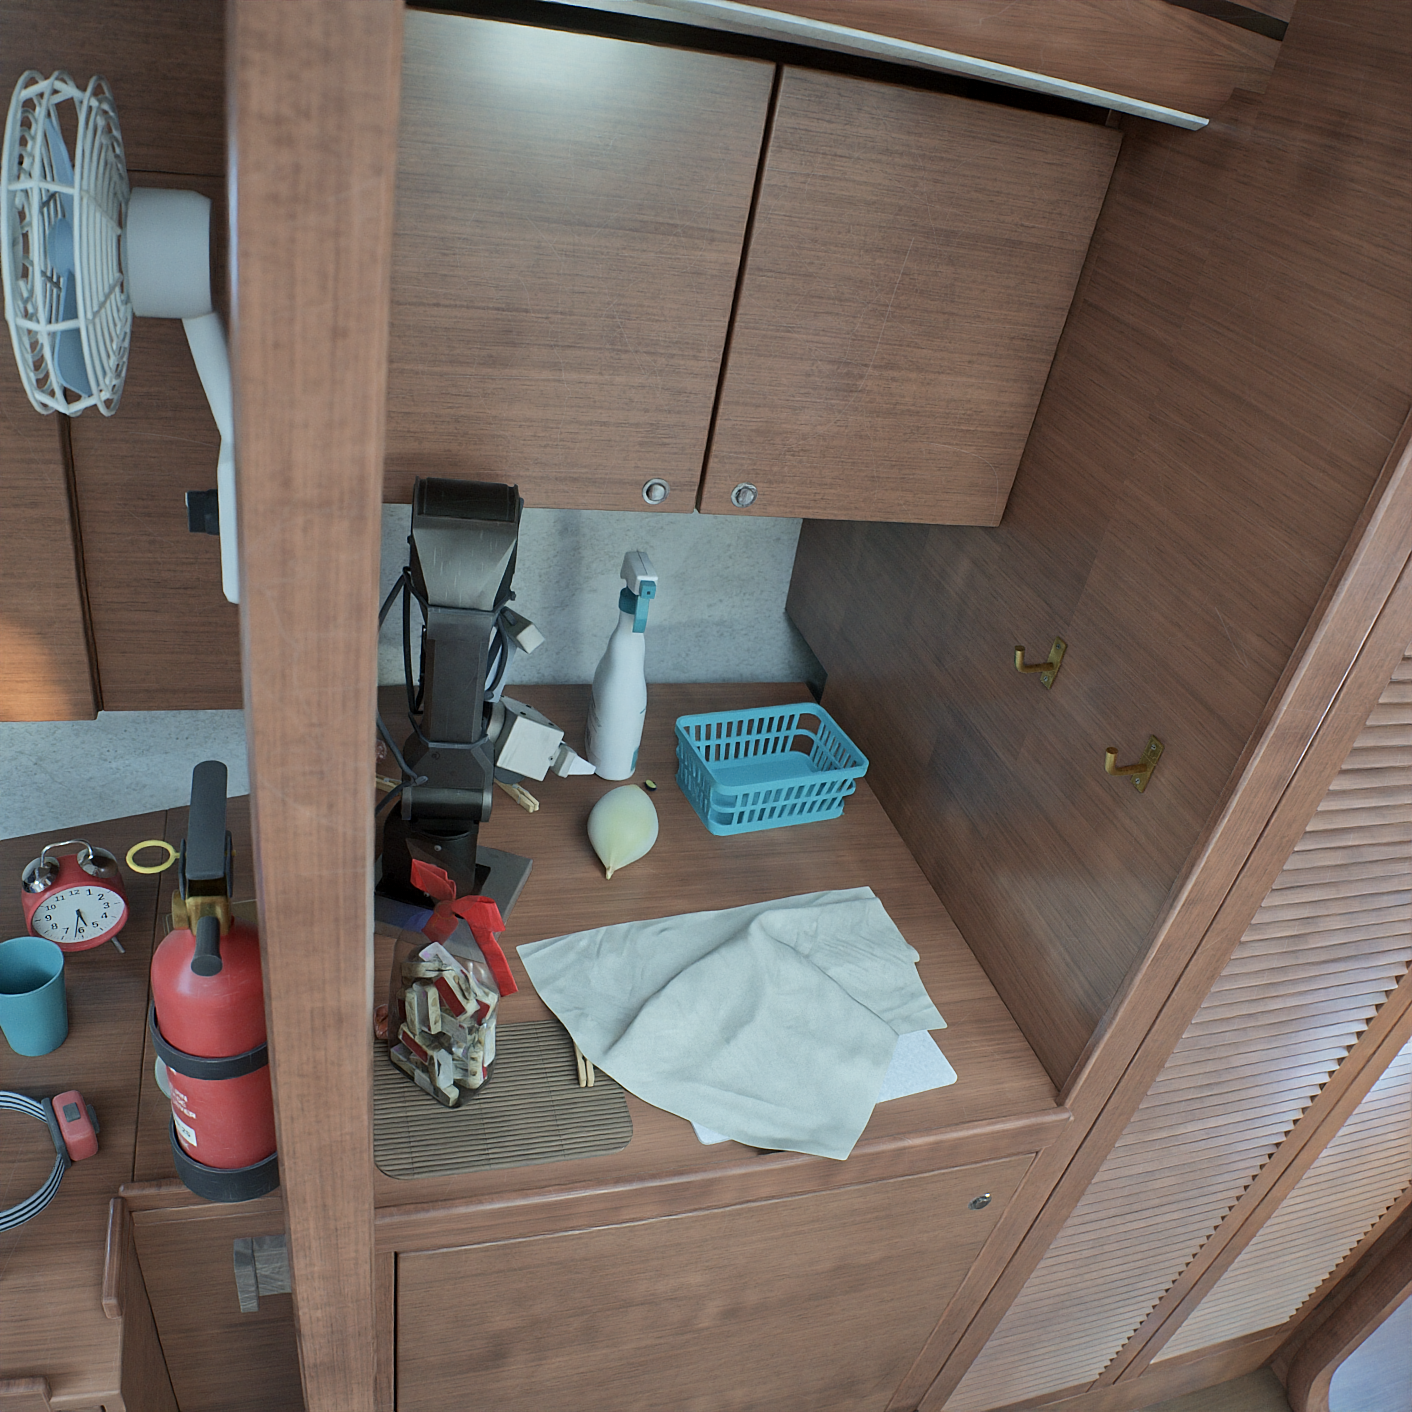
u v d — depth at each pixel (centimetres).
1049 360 108.1
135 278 58.7
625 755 136.6
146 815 137.0
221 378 65.1
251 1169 84.9
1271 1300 161.4
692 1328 113.0
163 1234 98.7
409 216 85.6
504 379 95.0
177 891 74.4
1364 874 99.1
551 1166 94.4
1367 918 104.2
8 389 76.7
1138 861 99.4
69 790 131.5
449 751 103.5
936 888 132.1
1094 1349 151.1
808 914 122.6
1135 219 97.1
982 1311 131.1
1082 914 106.9
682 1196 94.6
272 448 41.6
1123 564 100.5
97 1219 94.8
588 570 153.1
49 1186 94.4
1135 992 99.0
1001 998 119.8
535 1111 98.3
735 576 164.7
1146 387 96.8
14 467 79.7
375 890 114.1
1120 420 100.2
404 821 111.3
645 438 101.6
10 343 75.0
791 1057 107.8
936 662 131.2
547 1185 92.9
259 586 44.5
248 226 37.1
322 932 55.6
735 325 97.9
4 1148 98.3
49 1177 94.3
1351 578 76.7
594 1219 93.0
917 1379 138.6
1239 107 85.0
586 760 141.3
